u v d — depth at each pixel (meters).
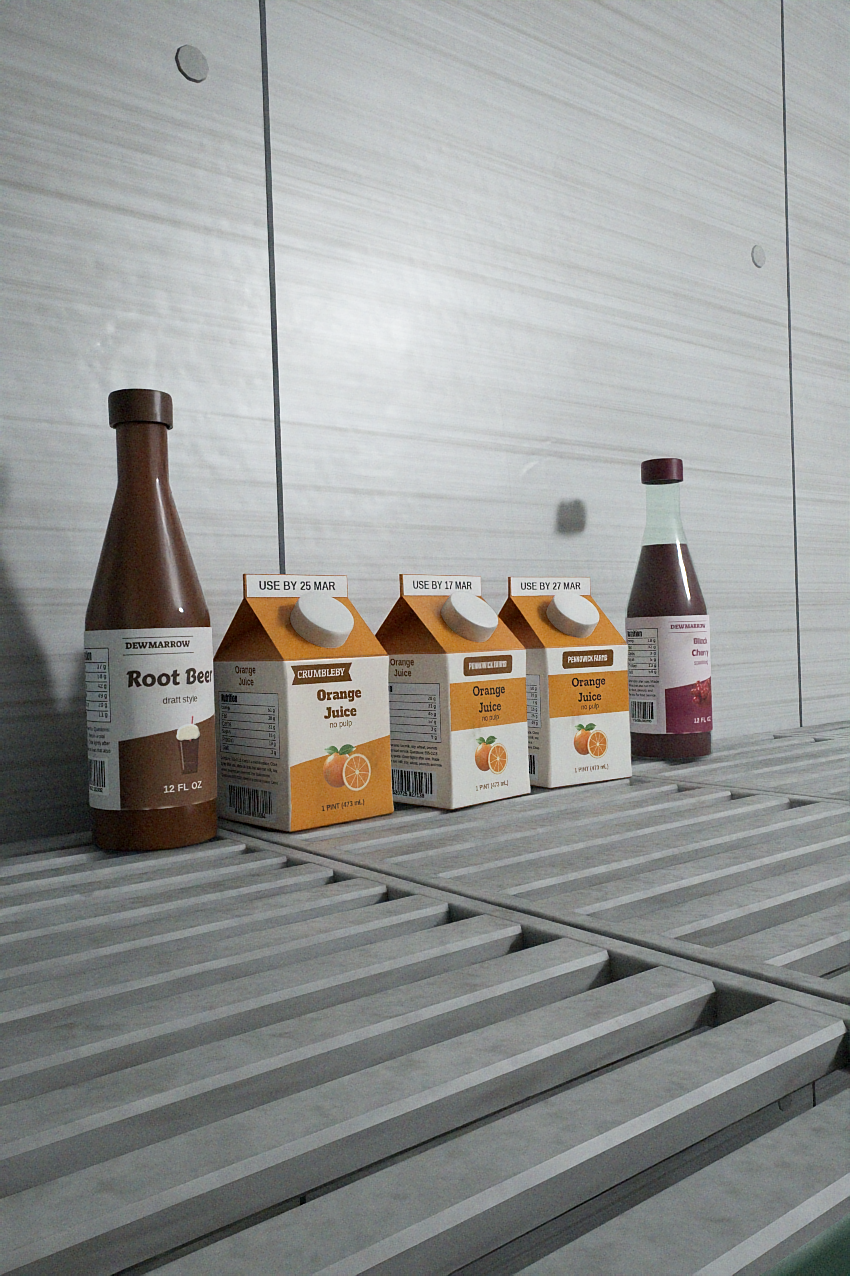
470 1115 0.233
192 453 0.619
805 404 1.028
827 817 0.538
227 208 0.636
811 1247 0.177
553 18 0.815
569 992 0.308
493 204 0.773
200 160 0.626
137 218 0.600
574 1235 0.808
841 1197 0.184
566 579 0.697
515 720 0.618
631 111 0.871
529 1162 0.196
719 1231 0.172
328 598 0.567
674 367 0.902
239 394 0.639
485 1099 0.236
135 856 0.485
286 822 0.528
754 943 0.324
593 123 0.842
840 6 1.076
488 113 0.771
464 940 0.337
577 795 0.619
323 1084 0.232
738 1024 0.259
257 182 0.649
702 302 0.928
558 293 0.814
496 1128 0.209
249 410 0.643
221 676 0.570
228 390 0.634
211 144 0.630
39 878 0.447
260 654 0.546
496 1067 0.240
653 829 0.514
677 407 0.904
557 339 0.813
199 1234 0.192
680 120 0.912
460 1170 0.193
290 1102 0.224
